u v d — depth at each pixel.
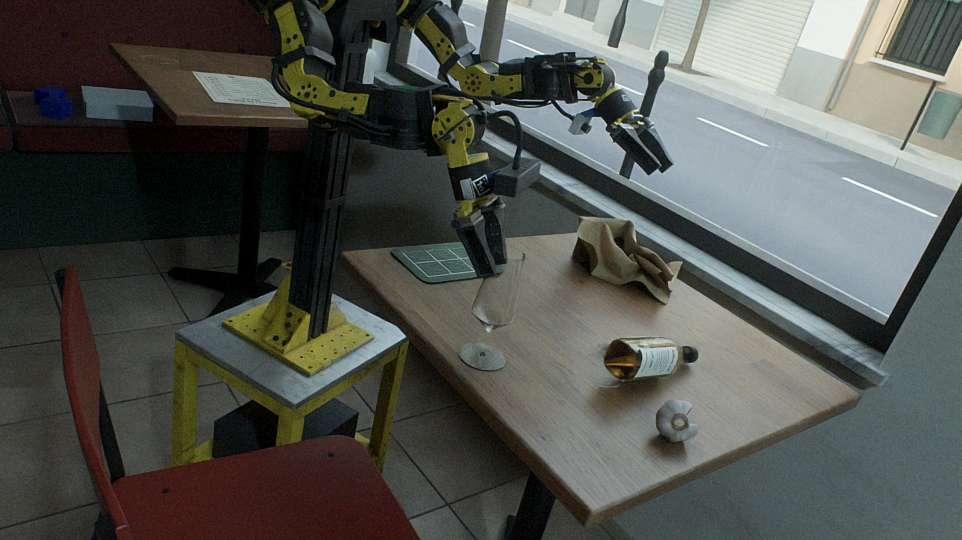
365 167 2.689
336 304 1.600
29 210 2.333
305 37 0.973
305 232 1.333
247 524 1.024
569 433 0.905
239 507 1.048
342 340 1.457
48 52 2.432
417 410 2.089
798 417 1.072
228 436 1.485
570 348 1.102
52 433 1.686
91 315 2.137
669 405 0.933
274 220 2.909
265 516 1.044
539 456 0.851
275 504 1.069
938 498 1.234
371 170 2.656
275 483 1.106
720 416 1.024
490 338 1.073
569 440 0.892
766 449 1.489
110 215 2.500
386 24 1.197
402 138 0.920
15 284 2.188
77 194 2.400
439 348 1.015
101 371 1.923
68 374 0.716
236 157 2.680
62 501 1.522
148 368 1.979
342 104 0.928
